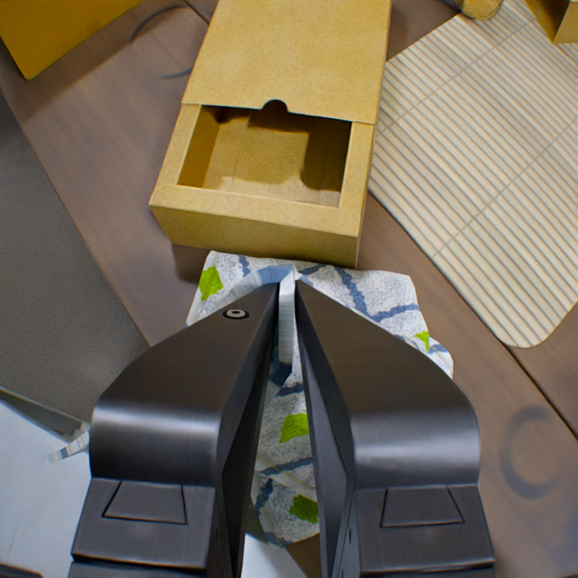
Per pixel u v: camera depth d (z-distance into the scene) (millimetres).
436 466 71
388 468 71
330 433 113
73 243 1238
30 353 1151
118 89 374
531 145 336
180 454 71
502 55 364
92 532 65
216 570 73
